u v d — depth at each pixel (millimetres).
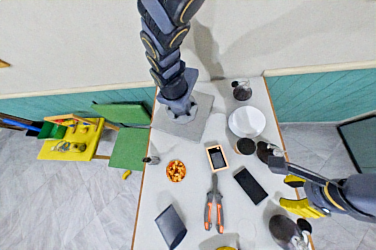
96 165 1560
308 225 309
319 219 1013
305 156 1204
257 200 405
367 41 445
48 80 732
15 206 1532
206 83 649
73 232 1299
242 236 387
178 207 449
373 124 962
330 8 358
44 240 1318
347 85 668
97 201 1382
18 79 734
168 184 486
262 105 547
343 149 1172
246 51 501
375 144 954
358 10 360
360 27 402
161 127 577
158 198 472
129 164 992
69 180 1543
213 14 382
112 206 1333
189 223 424
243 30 424
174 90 360
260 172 447
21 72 673
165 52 213
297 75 611
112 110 842
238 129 465
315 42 455
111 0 358
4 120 1211
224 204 428
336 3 346
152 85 714
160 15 140
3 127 1850
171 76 328
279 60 537
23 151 1866
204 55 526
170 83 341
